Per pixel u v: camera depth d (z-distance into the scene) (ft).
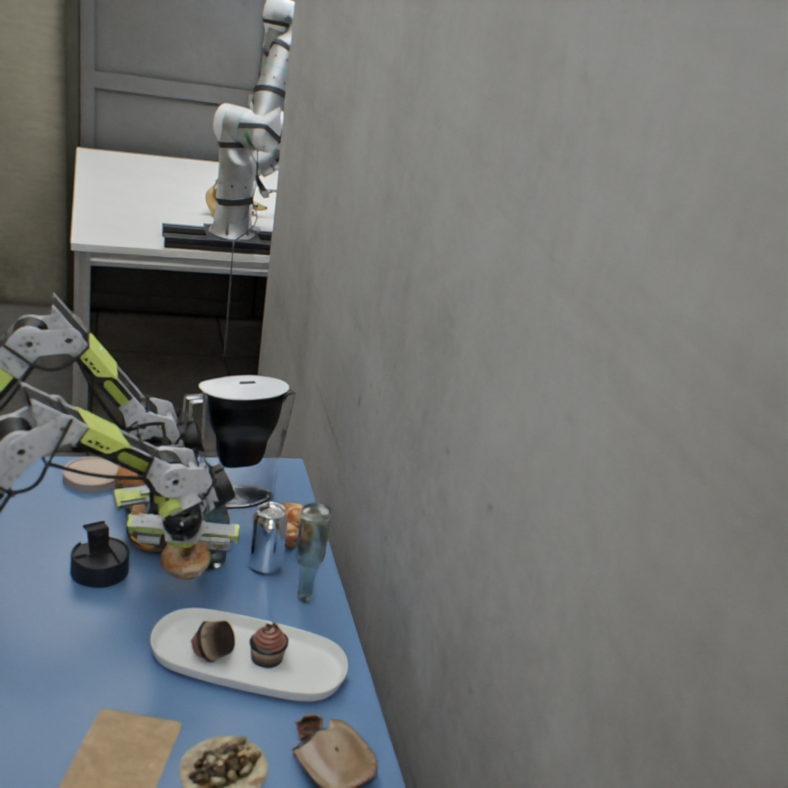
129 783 4.567
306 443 8.517
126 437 5.011
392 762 4.914
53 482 6.659
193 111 14.622
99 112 14.334
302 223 9.035
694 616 2.843
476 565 4.507
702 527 2.815
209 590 5.883
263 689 5.126
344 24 7.565
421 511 5.324
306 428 8.540
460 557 4.714
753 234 2.640
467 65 4.853
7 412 12.367
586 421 3.511
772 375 2.544
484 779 4.341
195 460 5.371
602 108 3.483
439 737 4.927
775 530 2.515
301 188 9.136
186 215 12.161
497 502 4.287
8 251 15.006
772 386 2.542
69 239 14.968
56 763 4.615
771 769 2.516
